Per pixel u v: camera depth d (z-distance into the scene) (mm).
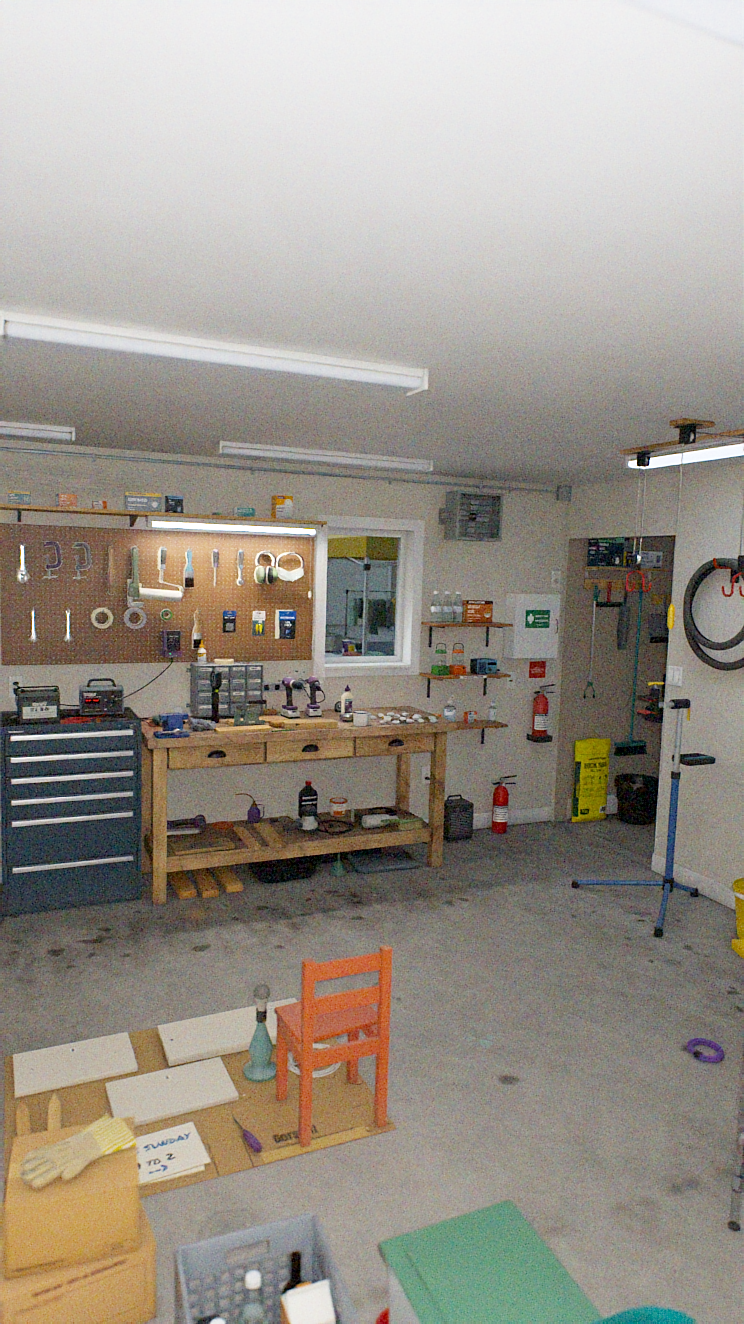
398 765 5431
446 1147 2591
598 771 6034
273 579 4919
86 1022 3231
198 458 4768
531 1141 2630
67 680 4613
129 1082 2835
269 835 4721
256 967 3714
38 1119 2658
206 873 4722
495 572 5647
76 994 3437
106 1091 2801
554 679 5941
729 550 4521
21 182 1369
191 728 4469
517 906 4482
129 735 4310
